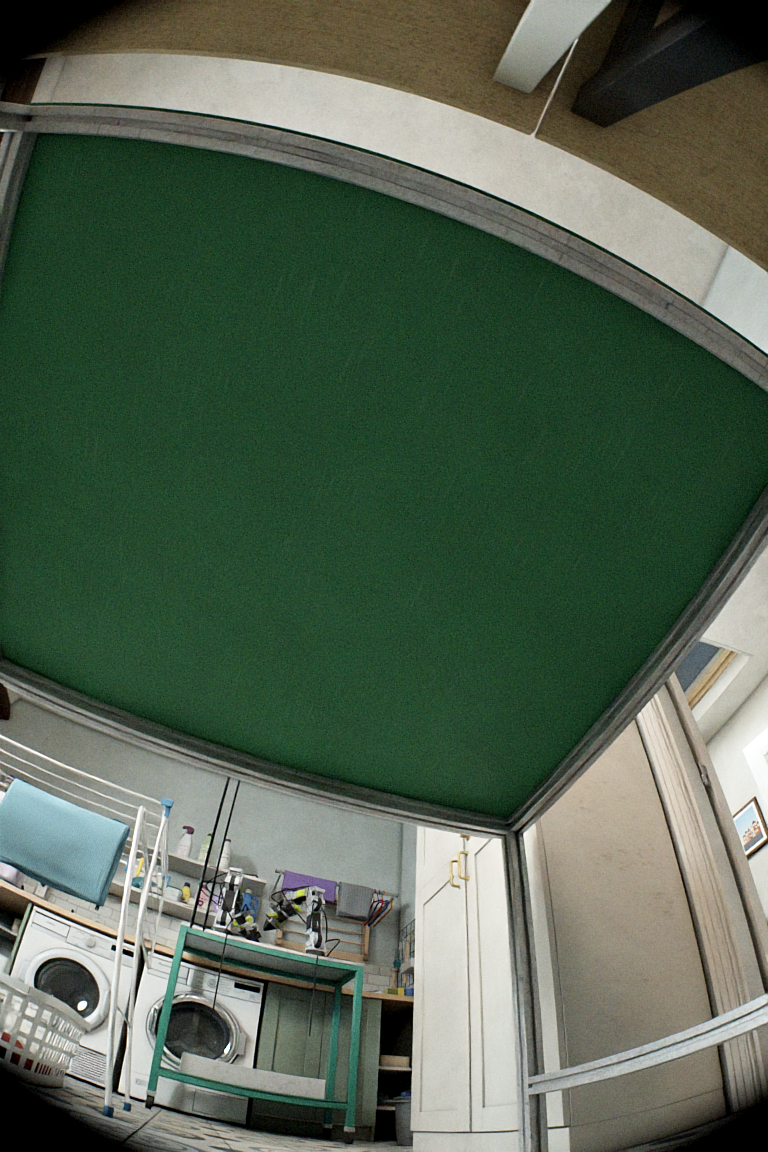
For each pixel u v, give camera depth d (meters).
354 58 0.385
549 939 1.059
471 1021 1.177
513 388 0.718
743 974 0.937
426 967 1.603
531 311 0.659
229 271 0.634
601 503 0.806
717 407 0.711
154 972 2.049
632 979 0.998
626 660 0.973
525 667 0.984
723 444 0.742
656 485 0.785
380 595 0.905
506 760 1.130
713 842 1.296
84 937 2.021
